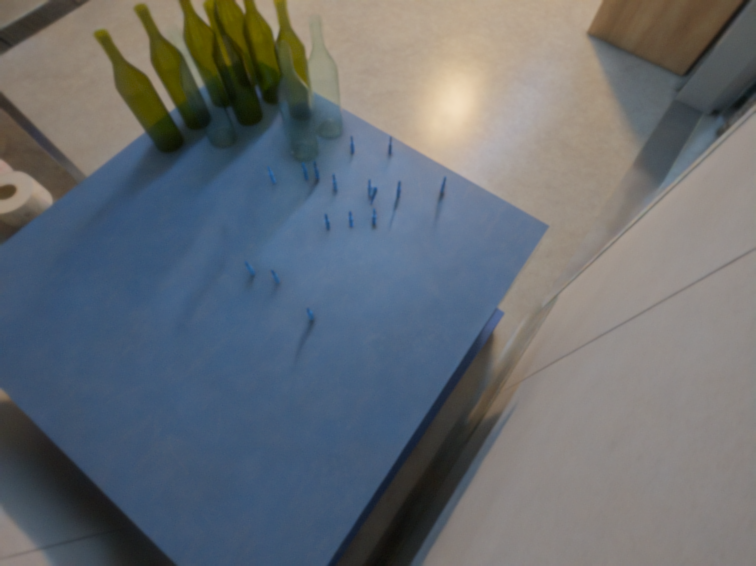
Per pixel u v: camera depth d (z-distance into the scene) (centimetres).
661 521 31.9
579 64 237.8
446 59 238.0
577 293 124.7
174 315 91.5
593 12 256.6
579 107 224.4
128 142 210.6
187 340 89.3
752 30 186.9
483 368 166.6
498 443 95.3
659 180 205.4
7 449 100.1
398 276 96.0
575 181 204.5
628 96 228.2
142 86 226.4
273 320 91.3
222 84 119.8
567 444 58.2
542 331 138.7
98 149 208.6
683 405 38.9
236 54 237.4
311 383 85.9
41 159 180.1
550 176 205.5
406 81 230.5
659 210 96.8
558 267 185.3
